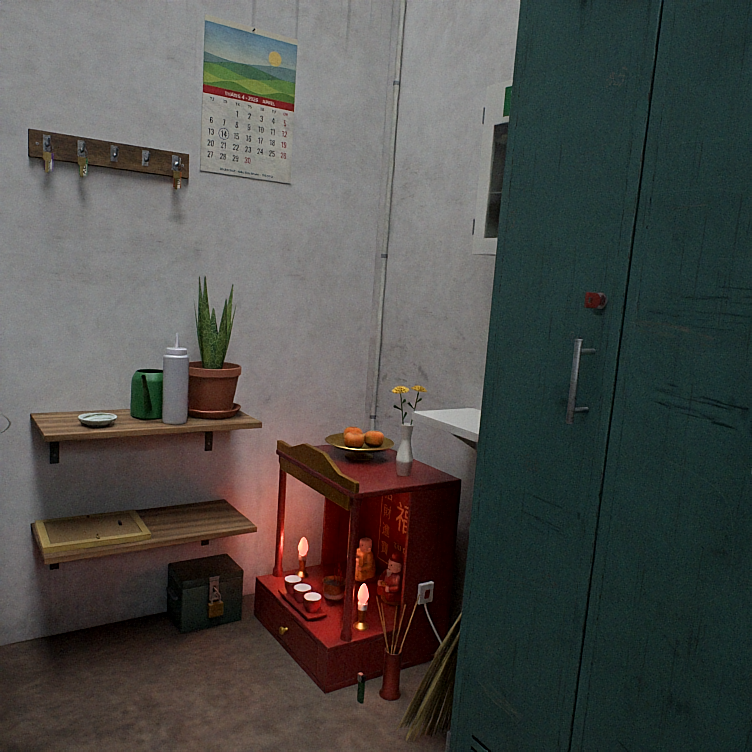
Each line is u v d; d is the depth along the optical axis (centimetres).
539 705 122.4
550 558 119.4
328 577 213.0
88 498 203.2
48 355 190.9
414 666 201.5
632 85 103.6
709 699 95.6
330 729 171.0
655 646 102.5
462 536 207.9
